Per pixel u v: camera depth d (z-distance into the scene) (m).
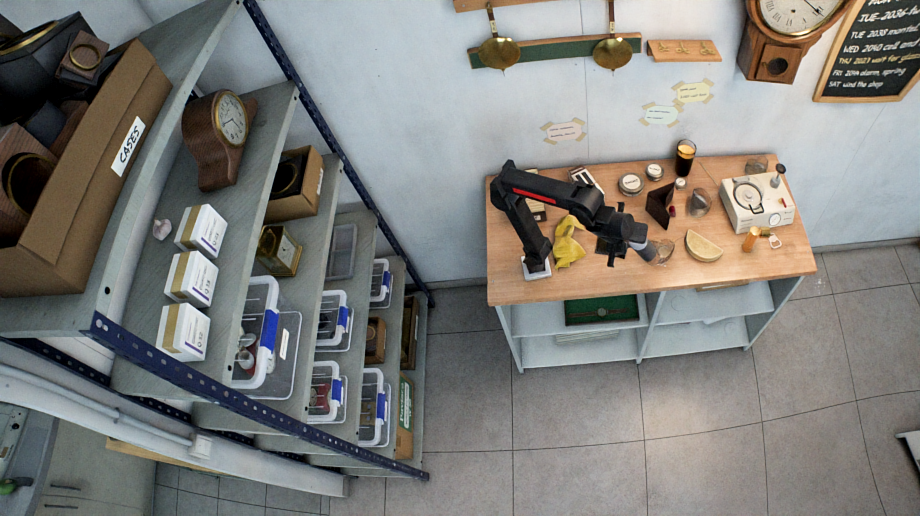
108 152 0.685
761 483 1.841
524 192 1.228
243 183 1.171
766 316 1.850
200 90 1.440
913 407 1.758
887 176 1.648
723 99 1.441
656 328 2.228
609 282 1.553
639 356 2.172
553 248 1.624
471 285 2.651
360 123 1.625
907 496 1.609
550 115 1.581
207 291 1.009
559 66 1.396
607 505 1.996
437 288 2.688
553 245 1.632
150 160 0.756
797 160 1.654
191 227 1.024
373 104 1.549
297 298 1.389
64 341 0.869
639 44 1.265
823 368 1.991
